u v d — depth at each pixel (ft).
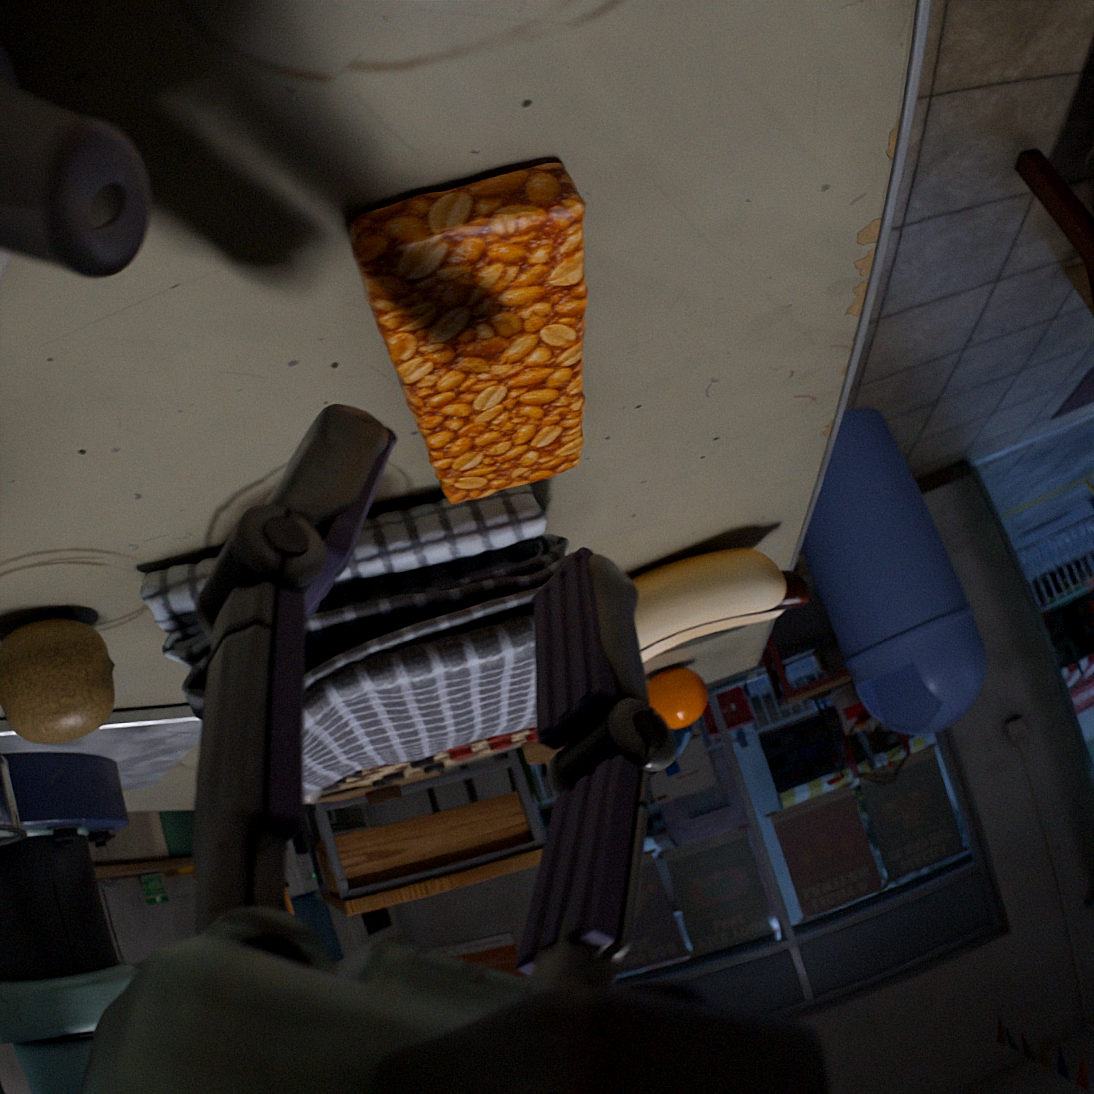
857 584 7.269
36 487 0.572
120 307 0.431
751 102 0.425
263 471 0.689
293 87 0.330
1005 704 9.956
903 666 7.095
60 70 0.259
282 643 0.257
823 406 0.942
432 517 0.819
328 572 0.316
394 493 0.820
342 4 0.292
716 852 10.886
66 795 1.288
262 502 0.740
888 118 0.458
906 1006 9.062
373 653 0.785
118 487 0.624
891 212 0.571
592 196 0.482
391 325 0.483
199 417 0.576
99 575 0.766
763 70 0.399
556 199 0.424
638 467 0.956
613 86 0.392
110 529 0.685
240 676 0.242
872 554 7.187
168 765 1.746
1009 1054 8.307
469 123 0.393
